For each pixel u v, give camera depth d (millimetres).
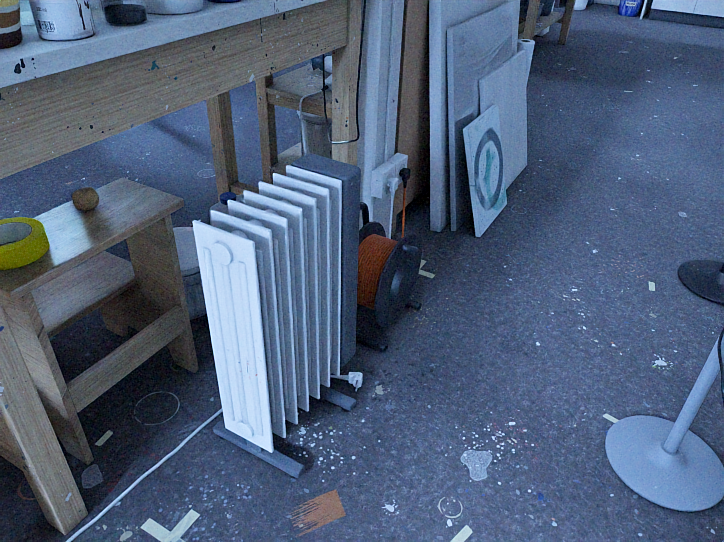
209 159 2596
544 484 1265
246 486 1239
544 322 1723
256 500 1212
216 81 1120
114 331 1619
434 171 2011
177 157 2603
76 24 817
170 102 1036
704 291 1850
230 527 1161
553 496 1242
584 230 2178
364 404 1438
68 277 1415
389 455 1316
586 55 4304
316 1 1254
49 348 1085
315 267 1132
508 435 1373
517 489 1253
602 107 3345
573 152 2788
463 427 1388
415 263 1586
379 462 1299
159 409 1405
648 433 1365
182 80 1045
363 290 1540
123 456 1291
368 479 1262
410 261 1573
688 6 5234
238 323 1047
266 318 1067
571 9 4396
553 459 1320
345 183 1128
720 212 2329
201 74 1080
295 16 1268
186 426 1366
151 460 1285
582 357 1603
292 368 1183
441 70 1827
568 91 3573
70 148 892
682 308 1800
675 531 1184
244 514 1185
